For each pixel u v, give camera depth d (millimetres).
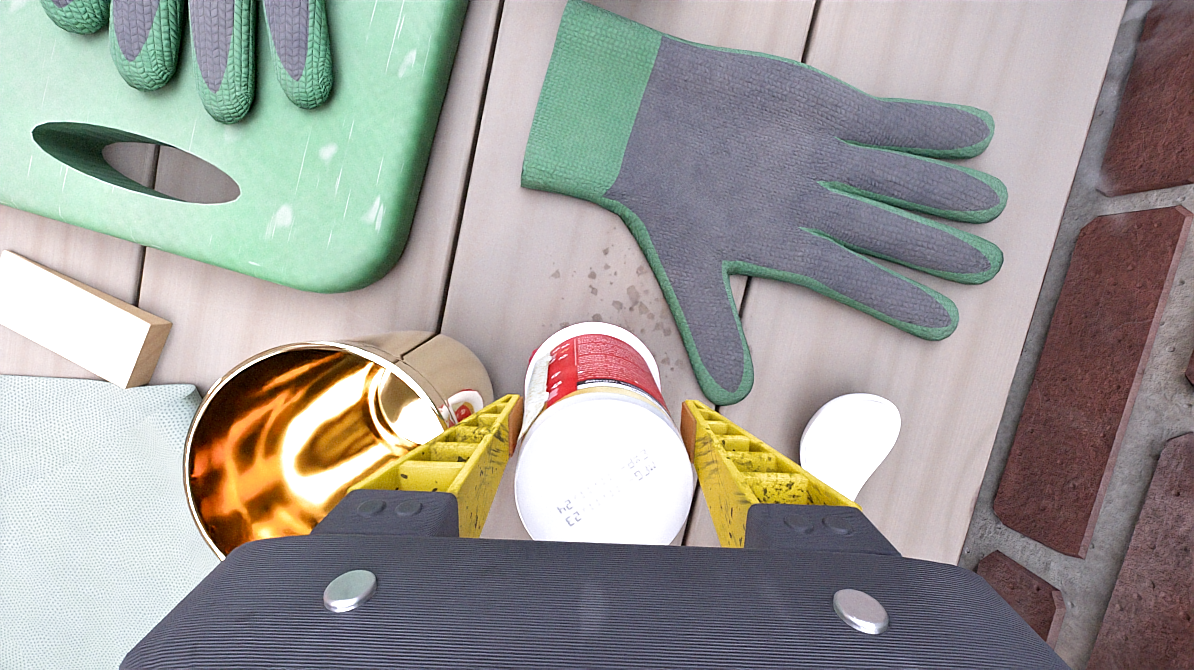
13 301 221
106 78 190
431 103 202
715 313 219
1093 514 264
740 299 231
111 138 213
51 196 194
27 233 222
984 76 223
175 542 234
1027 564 295
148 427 218
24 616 236
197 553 230
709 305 219
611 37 205
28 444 230
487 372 232
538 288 228
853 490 229
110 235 202
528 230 226
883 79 222
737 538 90
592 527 124
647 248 221
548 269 228
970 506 242
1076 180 316
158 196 203
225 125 192
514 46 218
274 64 182
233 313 227
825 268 215
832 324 232
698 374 226
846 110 208
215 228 196
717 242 217
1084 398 281
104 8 183
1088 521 265
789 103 210
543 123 213
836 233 217
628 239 227
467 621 50
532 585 56
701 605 53
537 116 213
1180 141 260
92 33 188
